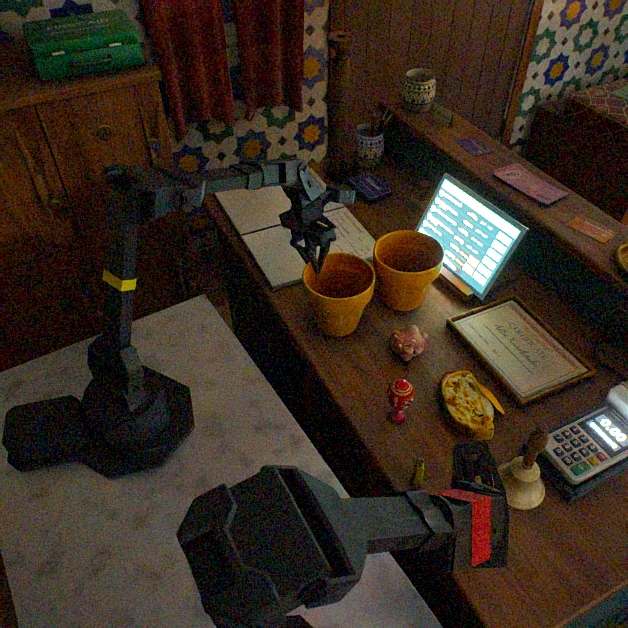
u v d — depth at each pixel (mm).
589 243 1168
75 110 1526
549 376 1083
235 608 369
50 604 800
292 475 466
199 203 827
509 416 1037
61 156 1583
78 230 1742
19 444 918
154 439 974
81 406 988
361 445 1015
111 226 799
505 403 1057
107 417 919
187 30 1845
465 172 1389
